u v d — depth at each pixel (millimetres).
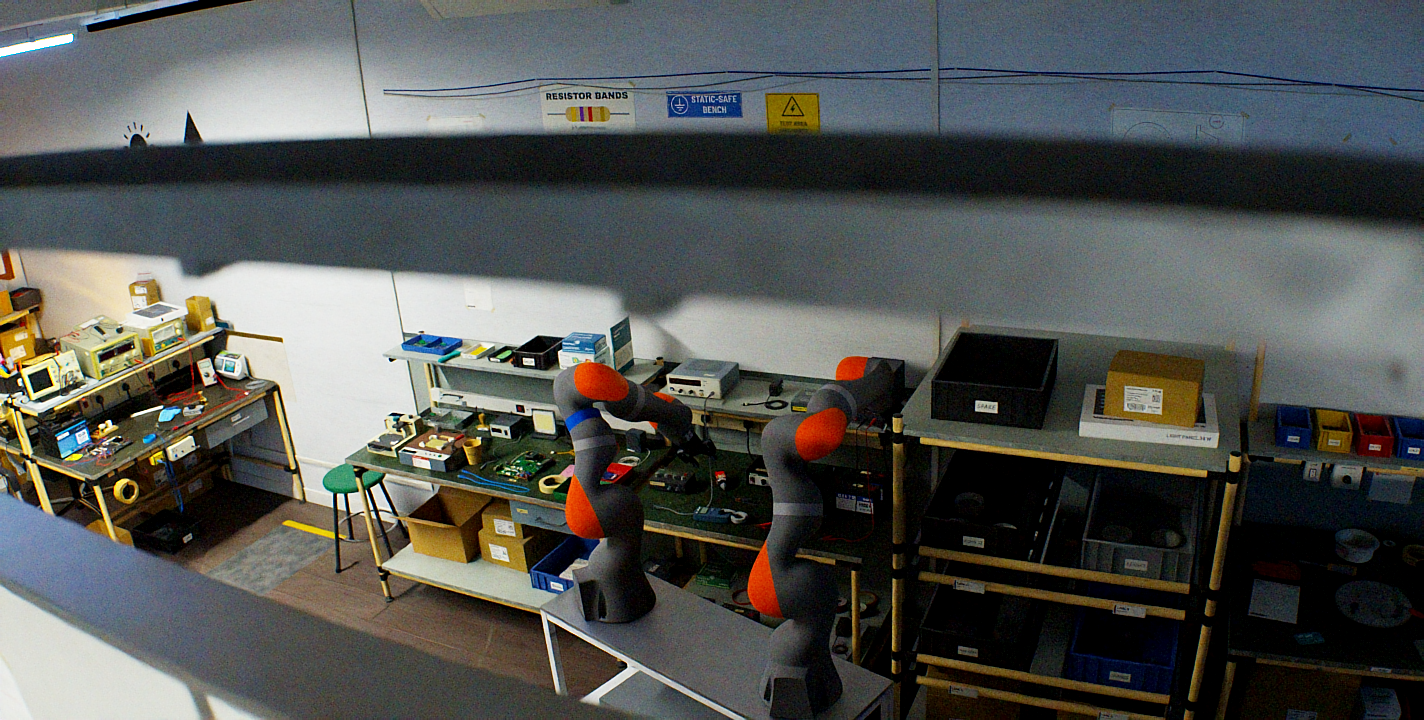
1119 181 470
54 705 985
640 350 4144
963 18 3171
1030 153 483
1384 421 2905
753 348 3923
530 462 4072
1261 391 3180
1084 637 3005
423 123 4200
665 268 411
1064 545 3672
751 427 3924
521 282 444
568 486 3885
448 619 4347
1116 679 2776
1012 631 3072
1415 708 3029
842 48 3369
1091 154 471
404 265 470
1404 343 304
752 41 3489
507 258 443
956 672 3076
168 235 541
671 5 3562
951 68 3238
